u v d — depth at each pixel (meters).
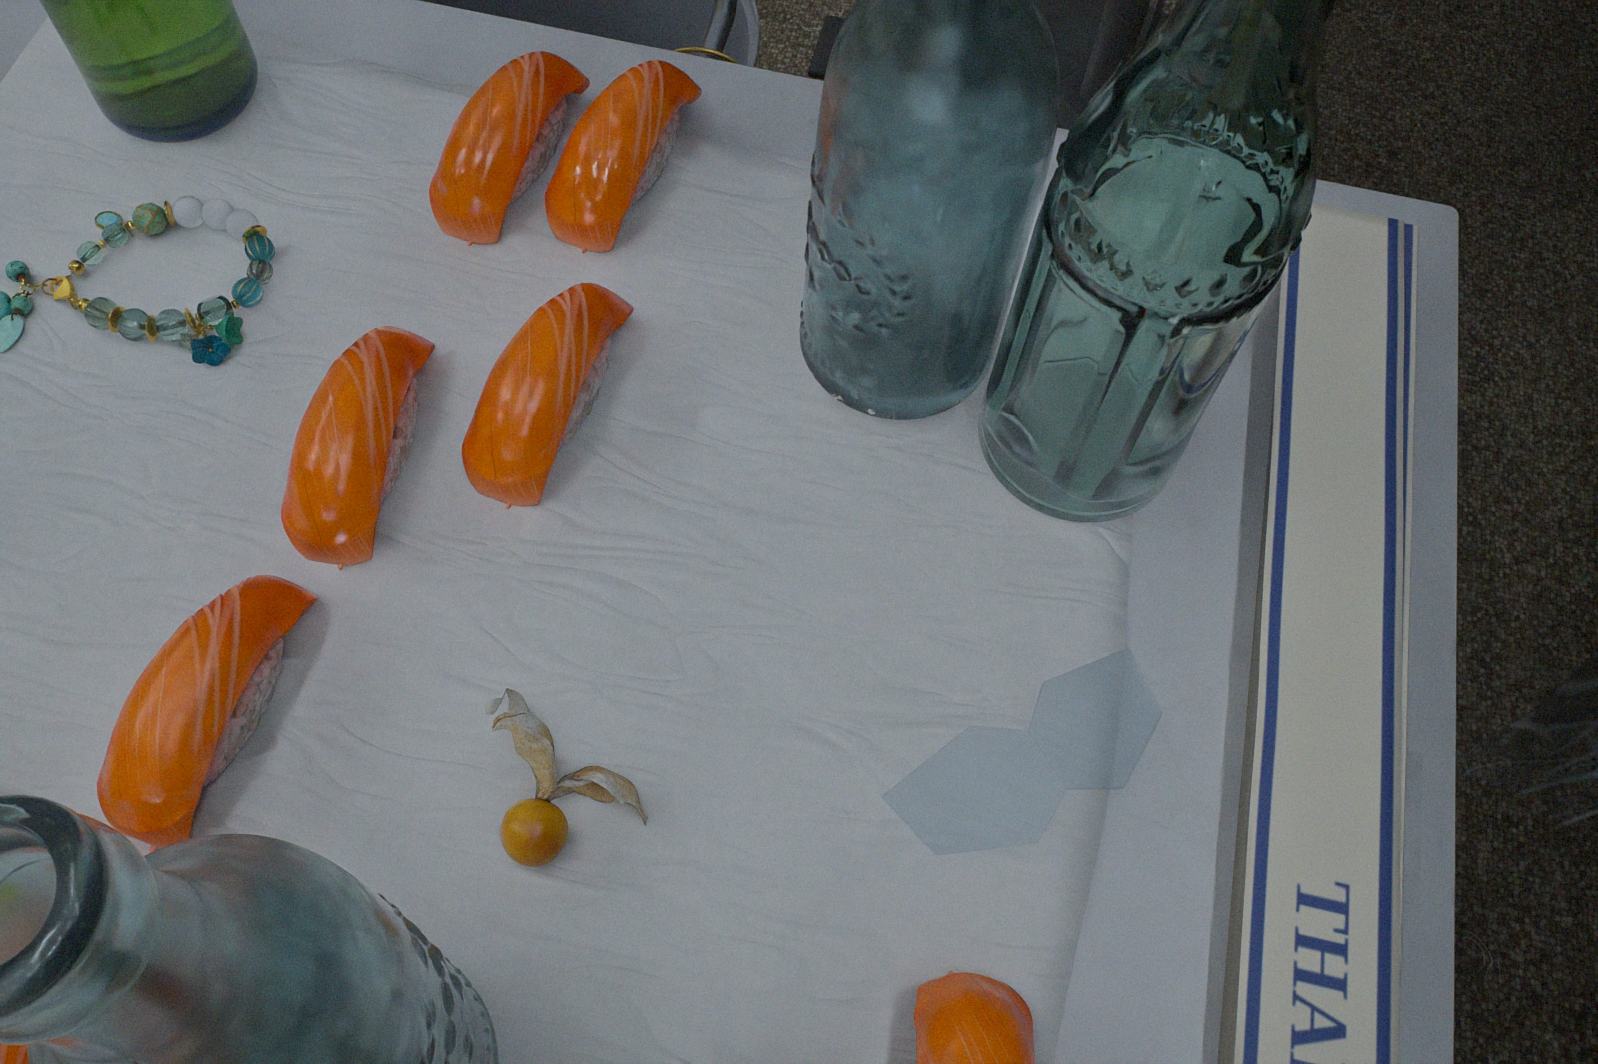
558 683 0.367
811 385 0.414
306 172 0.450
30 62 0.471
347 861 0.344
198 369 0.413
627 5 0.951
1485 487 1.007
